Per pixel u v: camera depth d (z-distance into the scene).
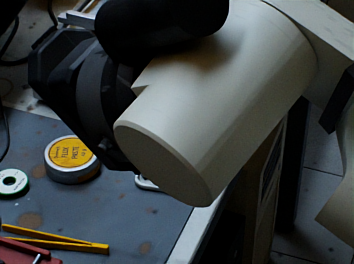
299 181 1.843
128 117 0.417
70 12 1.017
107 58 0.504
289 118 1.727
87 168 0.924
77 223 0.886
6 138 0.990
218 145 0.411
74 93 0.559
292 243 1.915
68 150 0.943
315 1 0.439
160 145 0.405
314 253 1.892
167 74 0.428
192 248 0.863
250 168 1.474
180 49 0.445
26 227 0.880
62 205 0.906
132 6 0.437
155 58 0.466
